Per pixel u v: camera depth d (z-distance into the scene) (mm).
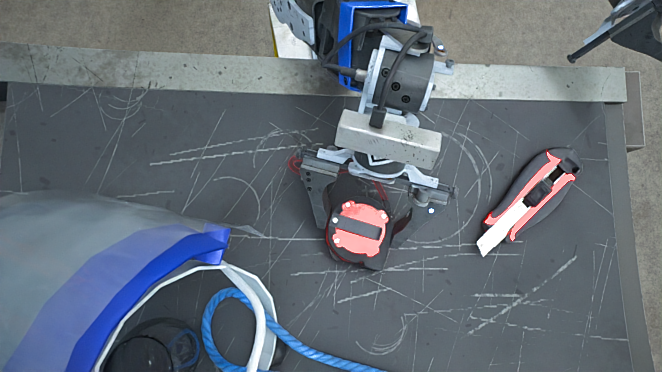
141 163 563
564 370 564
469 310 566
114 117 569
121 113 571
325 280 559
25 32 1535
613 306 580
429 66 397
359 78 427
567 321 573
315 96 592
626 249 599
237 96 585
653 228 1592
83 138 563
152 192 559
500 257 579
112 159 562
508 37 1661
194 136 573
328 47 498
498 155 599
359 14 425
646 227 1591
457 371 554
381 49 401
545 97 615
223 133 576
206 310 533
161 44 1563
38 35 1536
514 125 606
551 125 610
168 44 1565
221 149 573
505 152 600
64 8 1556
